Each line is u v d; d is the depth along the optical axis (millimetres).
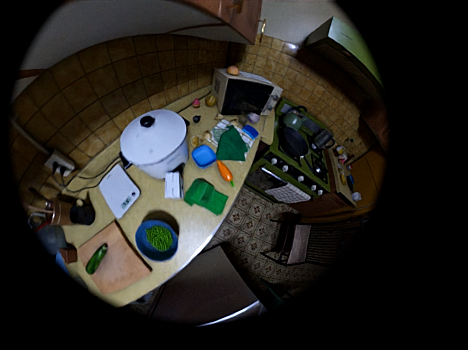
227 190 341
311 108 534
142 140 239
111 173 330
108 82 242
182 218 266
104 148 342
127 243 154
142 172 374
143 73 344
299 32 243
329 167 391
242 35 251
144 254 127
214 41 545
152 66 357
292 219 670
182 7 83
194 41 431
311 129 570
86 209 168
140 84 365
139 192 300
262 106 610
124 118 382
